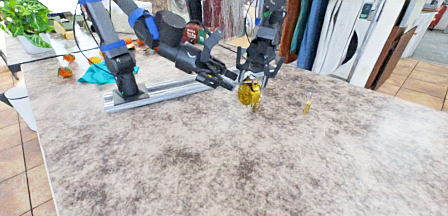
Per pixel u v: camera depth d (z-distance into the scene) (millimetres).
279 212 414
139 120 680
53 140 602
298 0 1065
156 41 514
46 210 1345
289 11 1097
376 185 463
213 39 465
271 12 492
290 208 420
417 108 719
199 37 1378
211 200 437
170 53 496
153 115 703
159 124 660
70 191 459
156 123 665
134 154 552
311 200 435
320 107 732
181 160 532
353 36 2857
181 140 596
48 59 1183
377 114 692
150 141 594
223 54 1221
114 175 495
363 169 501
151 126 652
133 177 489
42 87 888
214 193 451
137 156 545
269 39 457
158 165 519
